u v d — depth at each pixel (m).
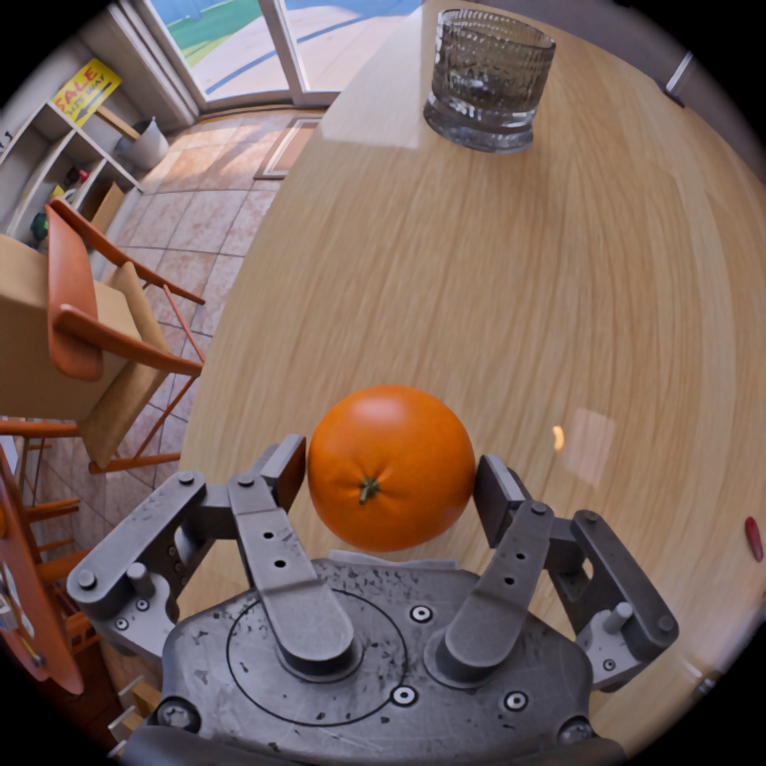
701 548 0.139
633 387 0.165
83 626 0.552
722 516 0.139
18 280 0.265
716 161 0.173
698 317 0.163
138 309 0.626
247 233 1.115
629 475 0.158
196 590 0.172
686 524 0.146
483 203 0.186
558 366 0.171
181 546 0.077
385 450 0.110
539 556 0.058
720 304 0.160
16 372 0.322
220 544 0.175
